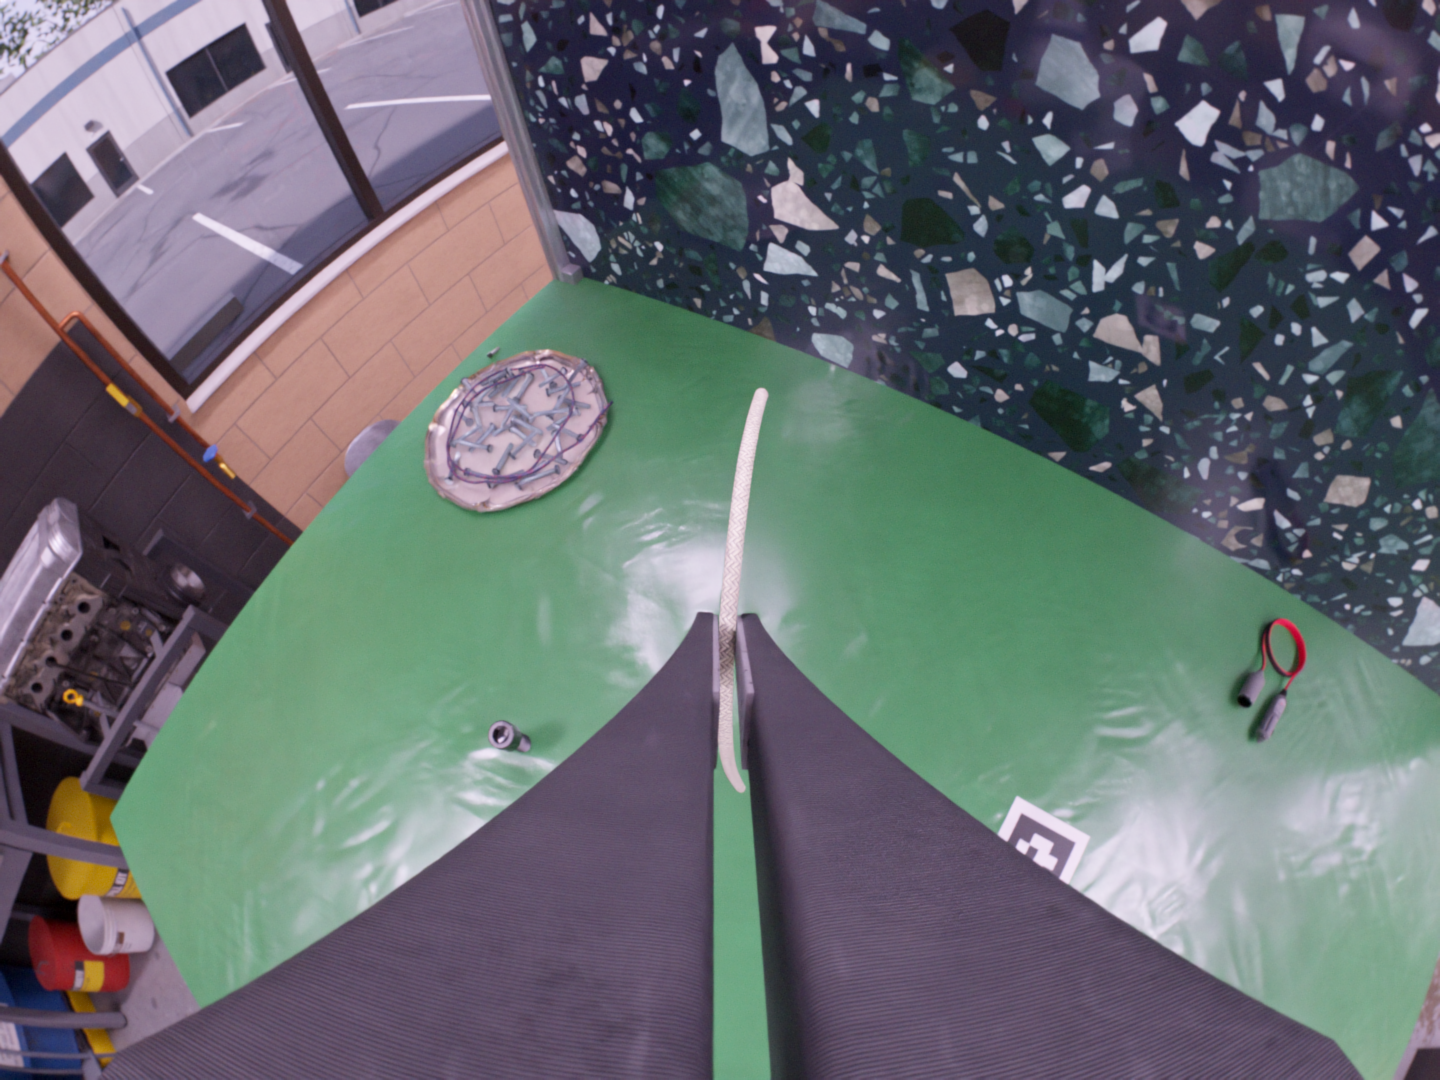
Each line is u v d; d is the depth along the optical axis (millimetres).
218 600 1542
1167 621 546
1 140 457
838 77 462
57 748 1000
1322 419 370
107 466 1048
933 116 442
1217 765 446
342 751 565
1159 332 455
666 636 615
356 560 709
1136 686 515
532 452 773
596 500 720
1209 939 348
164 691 1028
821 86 480
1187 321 425
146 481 1181
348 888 475
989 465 688
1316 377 352
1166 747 472
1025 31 328
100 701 825
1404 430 296
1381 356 283
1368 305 269
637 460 747
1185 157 320
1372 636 447
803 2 412
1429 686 389
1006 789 485
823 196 591
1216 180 314
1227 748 453
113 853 842
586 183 784
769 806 57
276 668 628
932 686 553
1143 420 541
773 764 63
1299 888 339
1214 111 275
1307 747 422
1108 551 605
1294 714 448
